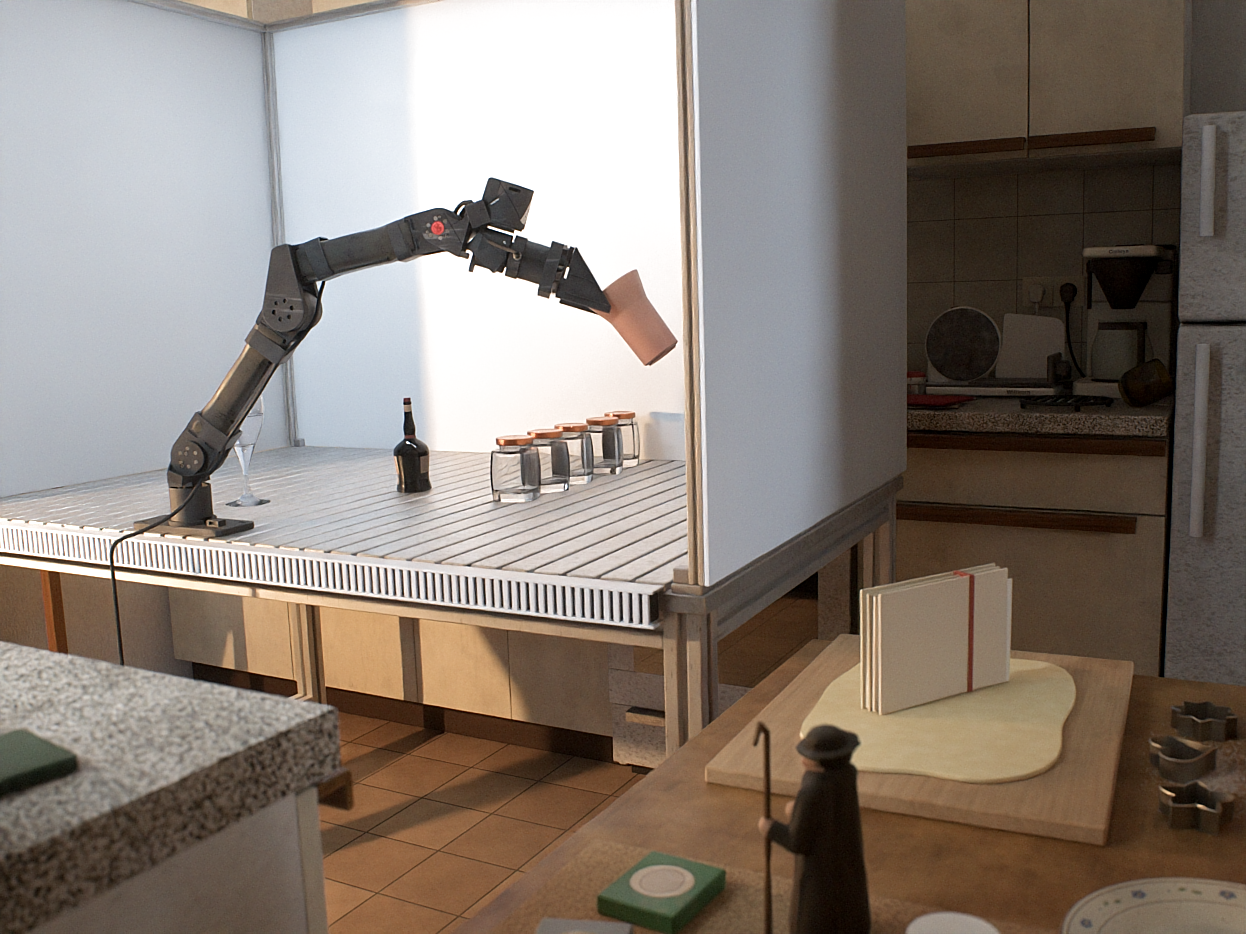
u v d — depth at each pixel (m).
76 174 2.207
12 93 2.077
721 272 1.288
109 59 2.260
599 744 2.891
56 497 2.078
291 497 2.005
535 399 2.435
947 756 0.963
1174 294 2.531
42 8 2.121
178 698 0.719
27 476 2.141
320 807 2.672
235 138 2.566
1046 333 2.596
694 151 1.228
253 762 0.640
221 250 2.545
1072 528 2.184
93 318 2.257
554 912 0.768
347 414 2.678
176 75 2.410
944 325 2.705
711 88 1.245
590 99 2.278
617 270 2.304
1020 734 1.004
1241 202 1.957
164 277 2.408
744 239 1.346
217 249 2.534
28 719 0.686
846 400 1.736
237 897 0.632
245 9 3.027
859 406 1.800
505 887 2.280
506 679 2.920
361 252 1.635
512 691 2.916
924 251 2.838
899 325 2.006
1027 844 0.846
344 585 1.502
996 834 0.864
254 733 0.656
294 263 1.634
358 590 1.493
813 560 1.686
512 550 1.514
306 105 2.609
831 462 1.680
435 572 1.428
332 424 2.703
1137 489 2.150
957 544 2.328
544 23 2.302
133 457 2.357
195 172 2.469
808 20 1.522
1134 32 2.262
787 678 1.240
